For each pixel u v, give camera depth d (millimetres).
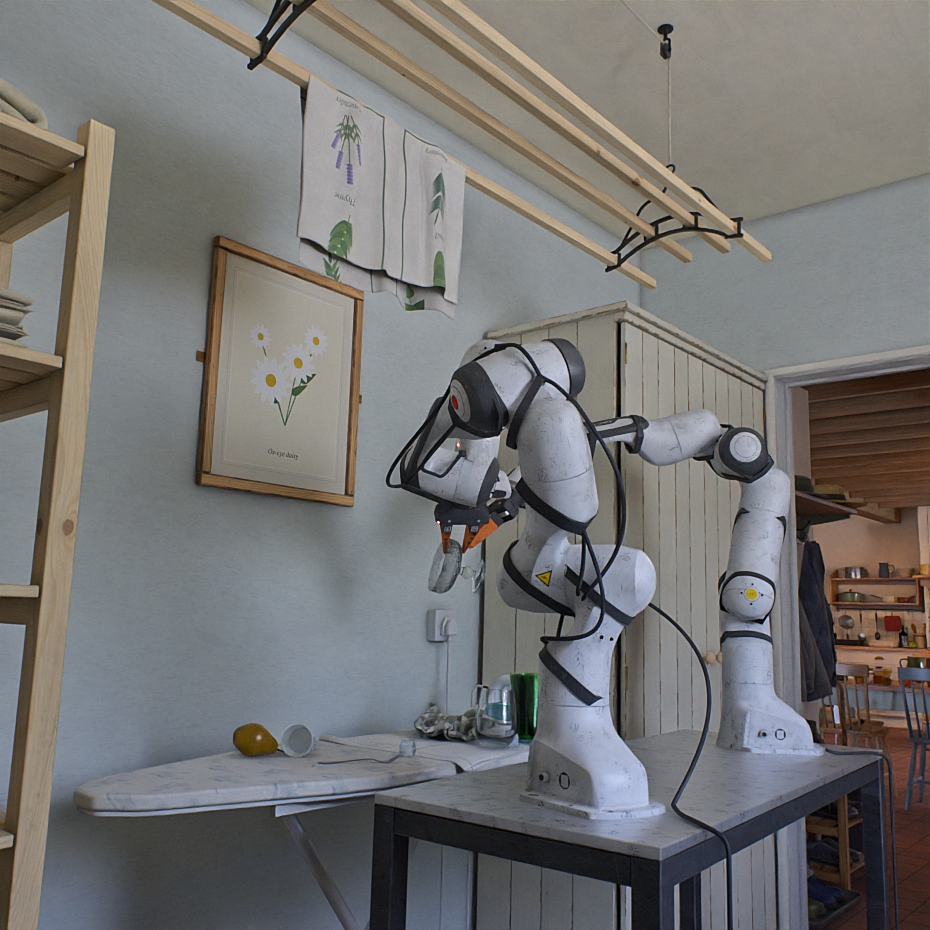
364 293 2431
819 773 1670
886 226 3006
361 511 2356
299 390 2219
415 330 2573
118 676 1813
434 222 1712
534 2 2174
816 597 4434
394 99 2588
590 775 1273
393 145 1677
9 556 1672
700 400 2798
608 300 3411
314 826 2154
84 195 1395
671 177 1830
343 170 1561
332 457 2282
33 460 1720
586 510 1348
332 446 2285
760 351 3235
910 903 3818
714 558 2780
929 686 6181
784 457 3183
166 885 1854
